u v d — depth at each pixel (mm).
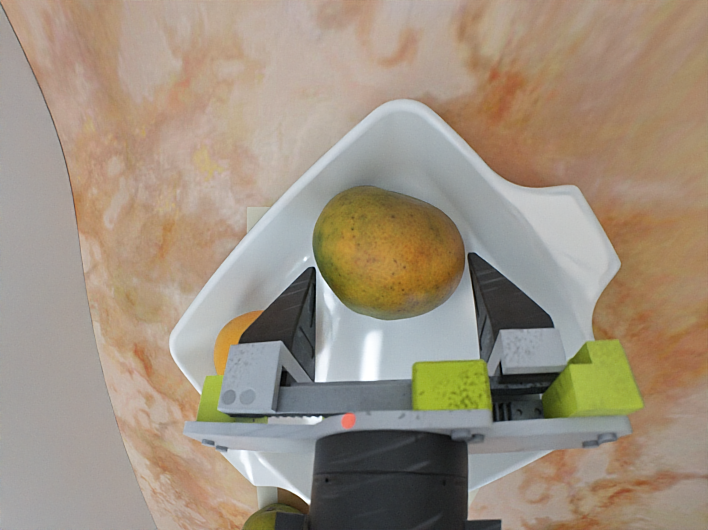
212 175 218
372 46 152
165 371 323
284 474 267
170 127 207
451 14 138
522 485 255
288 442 119
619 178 145
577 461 228
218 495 393
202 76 184
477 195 147
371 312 156
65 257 275
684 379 177
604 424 81
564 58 134
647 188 144
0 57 206
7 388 242
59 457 308
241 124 194
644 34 127
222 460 357
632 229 153
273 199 215
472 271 140
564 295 143
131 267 279
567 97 138
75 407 326
